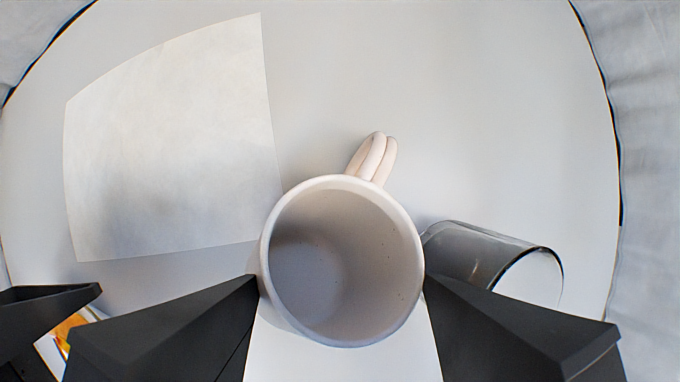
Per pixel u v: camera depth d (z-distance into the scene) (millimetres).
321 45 211
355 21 214
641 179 220
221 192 207
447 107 228
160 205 199
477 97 232
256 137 208
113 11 170
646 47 116
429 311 107
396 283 137
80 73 170
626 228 277
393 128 223
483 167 236
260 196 211
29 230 156
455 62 228
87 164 183
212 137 203
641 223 232
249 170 209
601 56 248
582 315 283
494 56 233
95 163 185
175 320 53
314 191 127
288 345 220
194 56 196
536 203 248
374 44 217
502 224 242
